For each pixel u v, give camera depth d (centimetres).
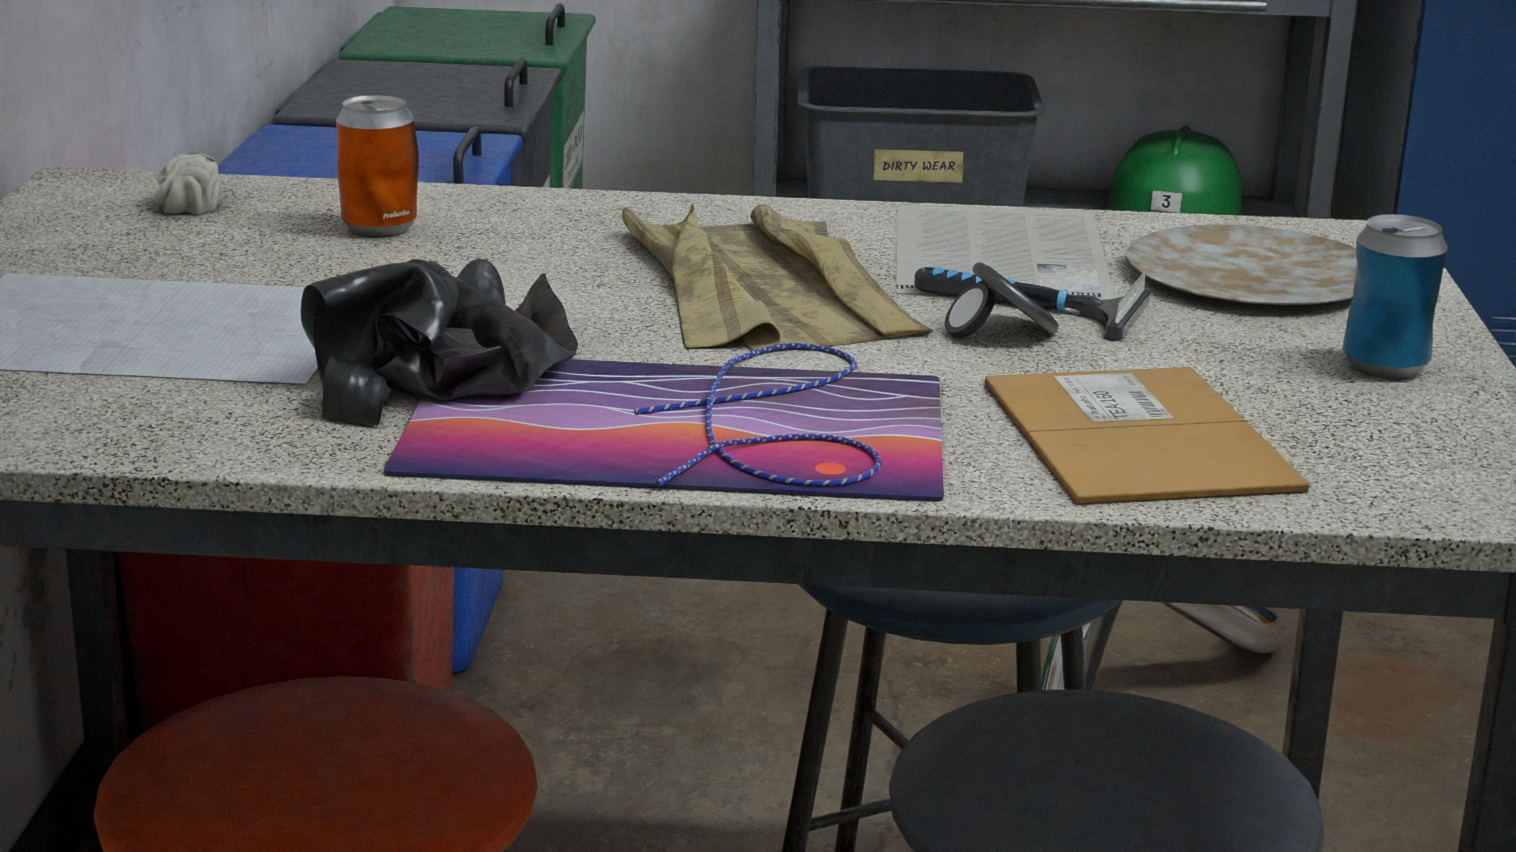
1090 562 150.2
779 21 341.8
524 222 202.0
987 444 156.9
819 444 155.3
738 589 301.9
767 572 151.9
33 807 228.5
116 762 170.0
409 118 194.9
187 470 149.5
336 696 178.7
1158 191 354.4
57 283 183.2
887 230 202.5
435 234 198.1
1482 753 154.5
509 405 160.5
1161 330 179.6
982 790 168.0
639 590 300.9
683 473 150.1
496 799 165.8
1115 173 364.2
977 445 156.7
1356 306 172.2
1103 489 148.5
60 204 203.5
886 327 176.4
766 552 151.3
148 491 148.7
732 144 385.1
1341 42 337.7
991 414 162.1
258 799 164.6
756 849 244.0
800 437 155.7
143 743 172.2
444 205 206.2
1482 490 151.6
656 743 264.2
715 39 378.7
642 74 381.6
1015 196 354.4
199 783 166.4
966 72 371.9
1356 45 368.3
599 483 148.6
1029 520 145.7
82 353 168.7
